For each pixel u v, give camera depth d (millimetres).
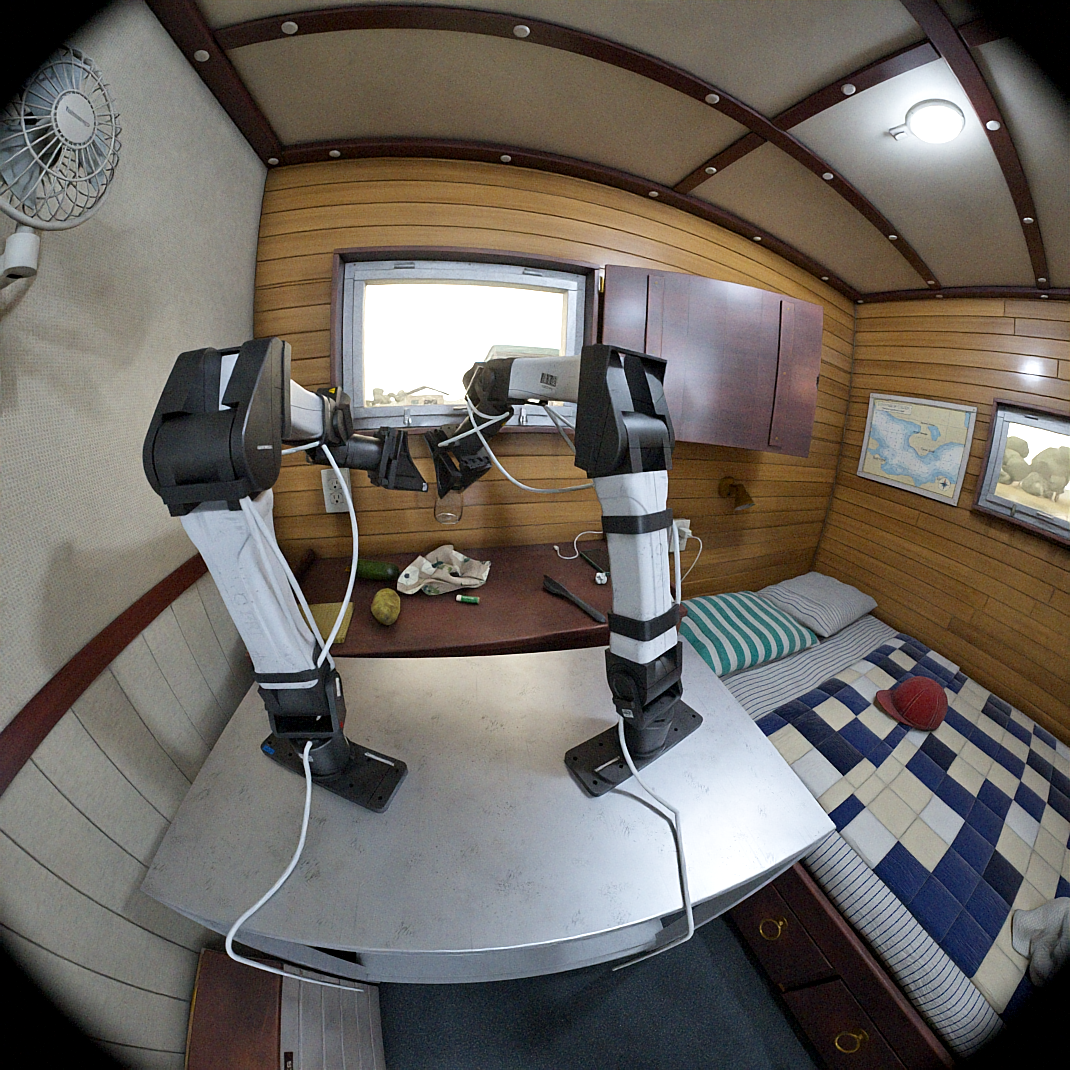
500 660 553
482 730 416
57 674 162
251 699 394
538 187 701
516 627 660
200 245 371
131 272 239
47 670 151
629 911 204
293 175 516
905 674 771
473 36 258
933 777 436
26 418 135
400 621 652
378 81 331
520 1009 393
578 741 405
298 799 277
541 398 422
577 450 343
